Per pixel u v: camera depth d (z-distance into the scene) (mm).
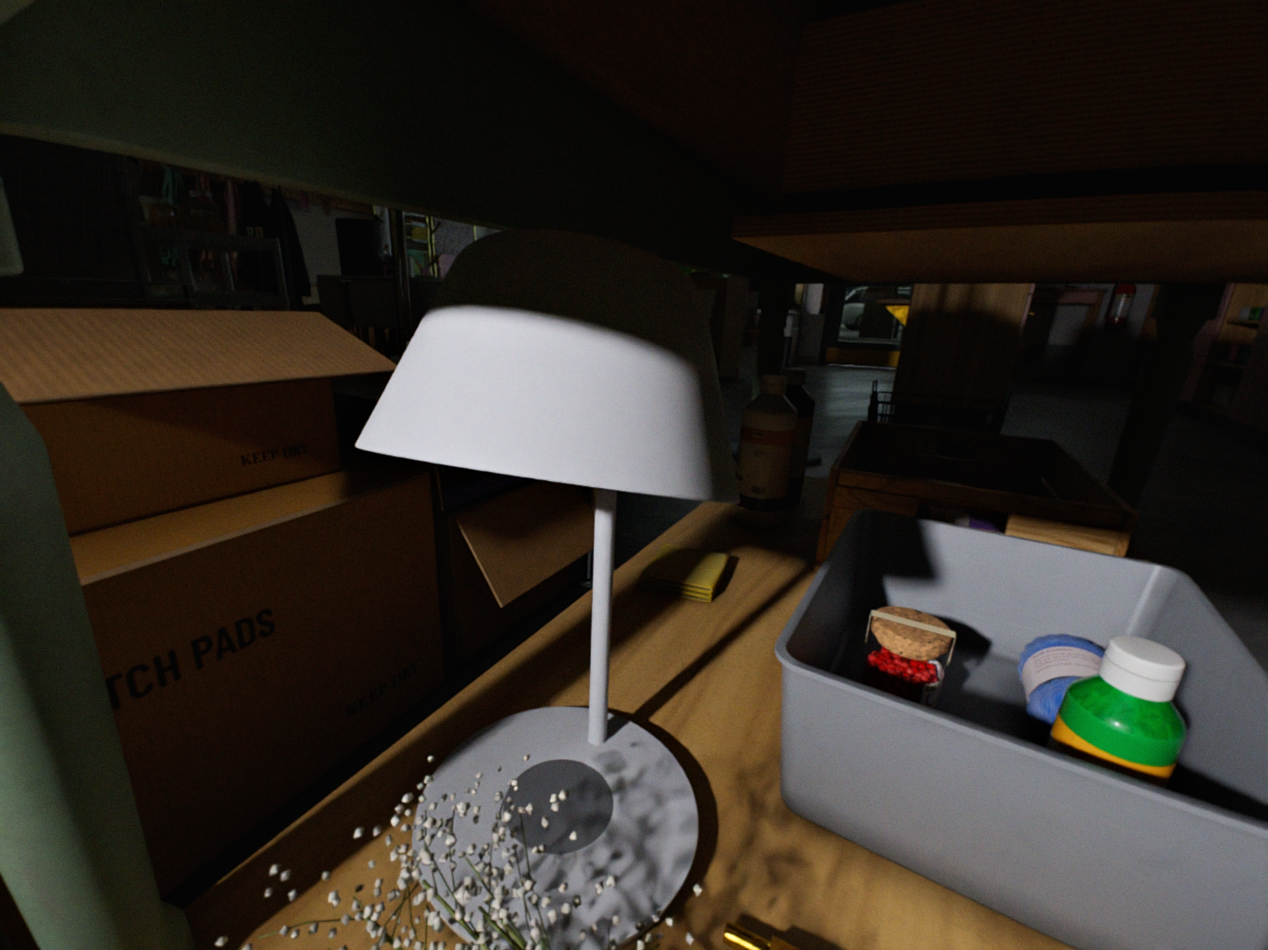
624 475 208
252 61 251
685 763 435
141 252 1963
